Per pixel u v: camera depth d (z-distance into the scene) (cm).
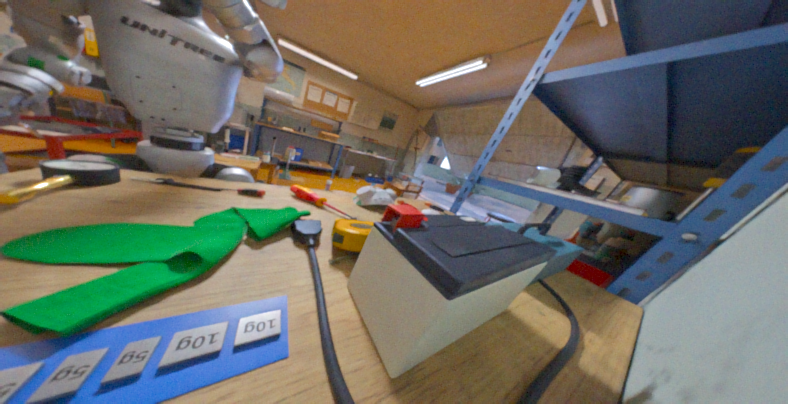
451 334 12.4
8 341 8.7
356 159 431.2
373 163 456.8
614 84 45.2
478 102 308.7
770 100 38.2
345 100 359.2
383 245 13.4
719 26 52.6
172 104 41.3
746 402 7.3
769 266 13.4
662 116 51.4
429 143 396.8
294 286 15.8
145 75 37.2
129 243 15.7
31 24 32.1
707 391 9.0
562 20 46.0
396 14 167.2
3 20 185.7
